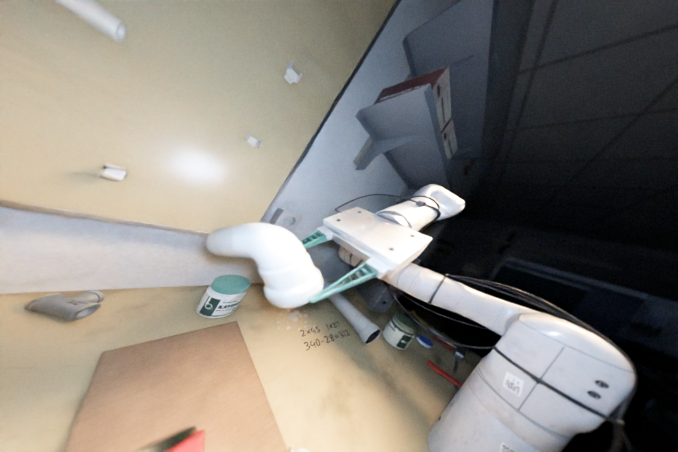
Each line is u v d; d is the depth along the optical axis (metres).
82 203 0.223
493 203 2.994
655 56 0.827
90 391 0.175
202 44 0.226
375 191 0.705
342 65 0.352
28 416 0.150
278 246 0.142
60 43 0.170
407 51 0.465
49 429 0.147
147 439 0.158
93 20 0.160
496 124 1.335
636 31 0.778
